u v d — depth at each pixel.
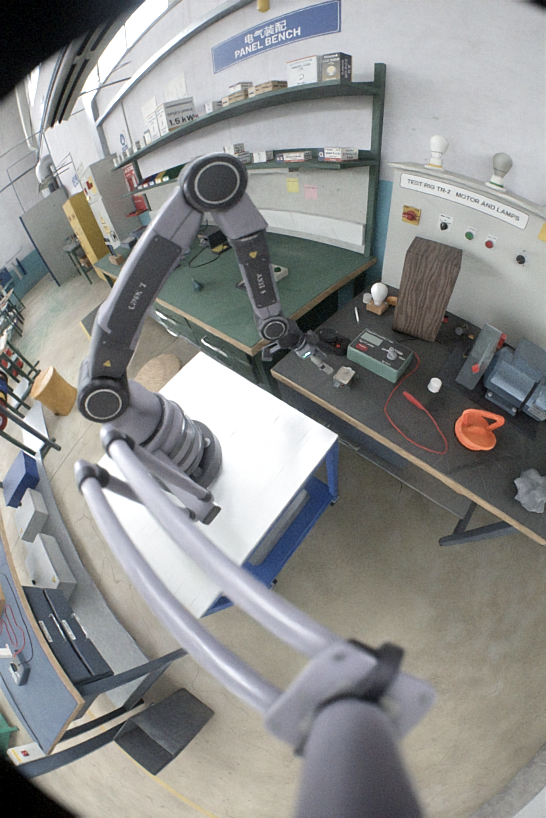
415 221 0.696
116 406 0.331
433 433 0.672
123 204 1.516
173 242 0.234
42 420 1.555
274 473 0.621
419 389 0.738
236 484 0.606
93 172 0.966
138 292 0.251
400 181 0.602
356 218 0.897
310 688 0.075
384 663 0.079
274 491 0.600
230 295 0.894
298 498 1.065
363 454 1.290
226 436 0.667
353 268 0.972
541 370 0.539
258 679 0.086
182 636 0.093
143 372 1.111
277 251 1.069
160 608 0.101
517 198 0.436
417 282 0.650
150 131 0.563
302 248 1.077
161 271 0.252
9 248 2.499
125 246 1.395
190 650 0.089
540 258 0.536
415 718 0.065
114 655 0.711
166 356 1.155
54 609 0.446
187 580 0.490
